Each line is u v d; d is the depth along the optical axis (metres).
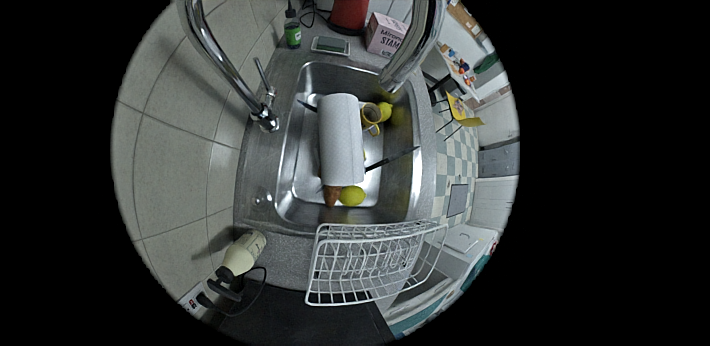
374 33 0.283
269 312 0.126
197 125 0.150
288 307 0.157
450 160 1.259
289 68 0.343
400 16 0.413
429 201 0.290
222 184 0.236
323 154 0.333
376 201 0.452
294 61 0.348
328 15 0.417
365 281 0.245
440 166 1.239
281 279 0.244
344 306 0.169
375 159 0.480
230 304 0.137
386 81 0.099
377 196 0.456
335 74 0.397
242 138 0.309
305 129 0.491
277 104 0.321
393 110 0.439
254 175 0.291
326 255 0.248
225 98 0.209
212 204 0.197
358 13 0.283
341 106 0.307
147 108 0.052
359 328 0.081
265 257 0.256
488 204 0.695
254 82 0.307
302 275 0.249
